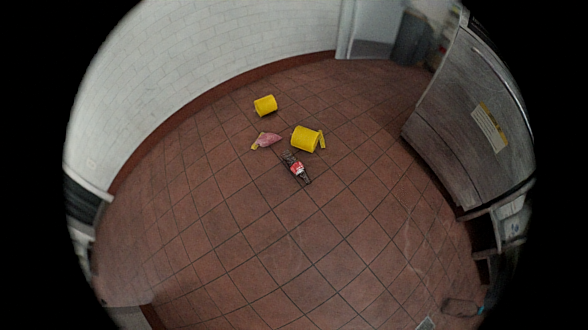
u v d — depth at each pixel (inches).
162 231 18.60
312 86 34.76
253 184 22.91
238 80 33.65
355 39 36.99
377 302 14.36
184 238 18.57
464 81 7.18
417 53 44.71
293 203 21.59
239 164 24.53
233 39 22.50
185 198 21.68
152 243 17.18
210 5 10.90
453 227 17.98
